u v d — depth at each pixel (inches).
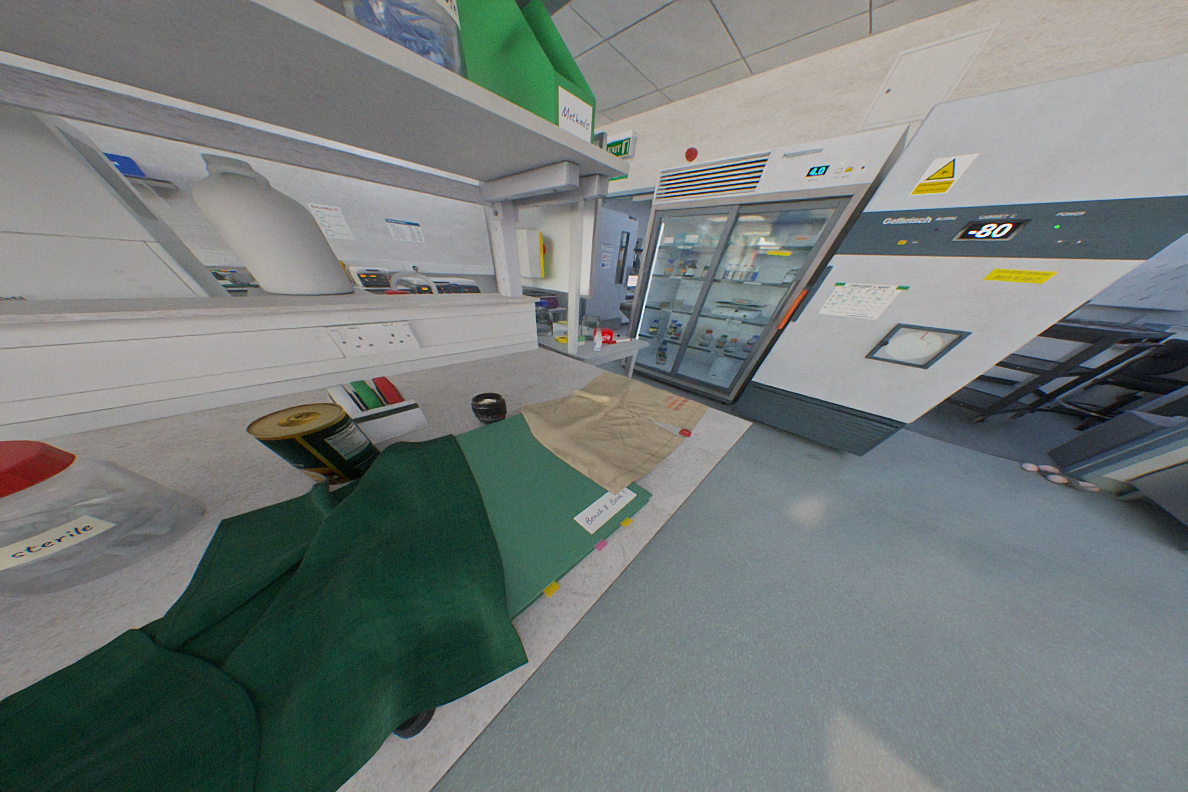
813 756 23.90
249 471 13.61
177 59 9.73
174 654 7.24
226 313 15.96
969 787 22.93
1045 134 31.91
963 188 37.07
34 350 13.22
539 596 9.26
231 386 18.55
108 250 17.86
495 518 11.26
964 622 34.42
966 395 94.01
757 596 35.67
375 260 99.30
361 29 8.51
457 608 8.68
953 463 66.39
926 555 42.80
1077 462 66.01
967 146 35.42
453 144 15.35
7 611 8.06
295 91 11.21
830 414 62.02
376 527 10.86
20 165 14.90
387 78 9.97
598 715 25.29
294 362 20.14
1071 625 34.90
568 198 20.87
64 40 9.16
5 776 5.55
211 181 18.58
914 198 40.07
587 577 10.00
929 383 48.57
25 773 5.59
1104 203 31.59
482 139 14.46
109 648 7.30
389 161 89.27
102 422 15.76
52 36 9.01
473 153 16.45
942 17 47.73
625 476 13.94
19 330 12.69
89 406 15.15
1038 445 77.27
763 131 68.85
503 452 15.19
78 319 12.98
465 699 7.04
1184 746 25.87
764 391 69.58
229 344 17.44
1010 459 69.54
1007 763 24.24
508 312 30.25
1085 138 30.61
